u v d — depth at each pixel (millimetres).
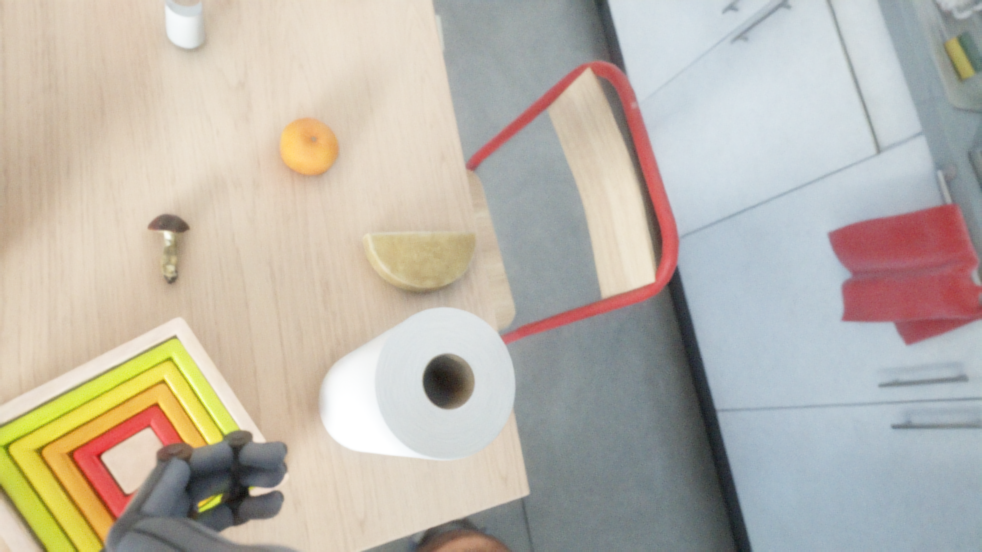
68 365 474
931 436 1175
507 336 1076
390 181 662
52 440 422
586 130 847
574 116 860
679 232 1732
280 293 571
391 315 622
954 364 1127
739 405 1596
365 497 561
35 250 483
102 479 426
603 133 819
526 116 931
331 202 621
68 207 502
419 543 1152
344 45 678
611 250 841
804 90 1344
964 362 1111
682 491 1693
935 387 1160
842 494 1355
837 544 1378
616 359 1698
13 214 482
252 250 568
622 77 768
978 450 1105
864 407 1290
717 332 1640
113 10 562
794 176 1386
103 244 508
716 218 1605
